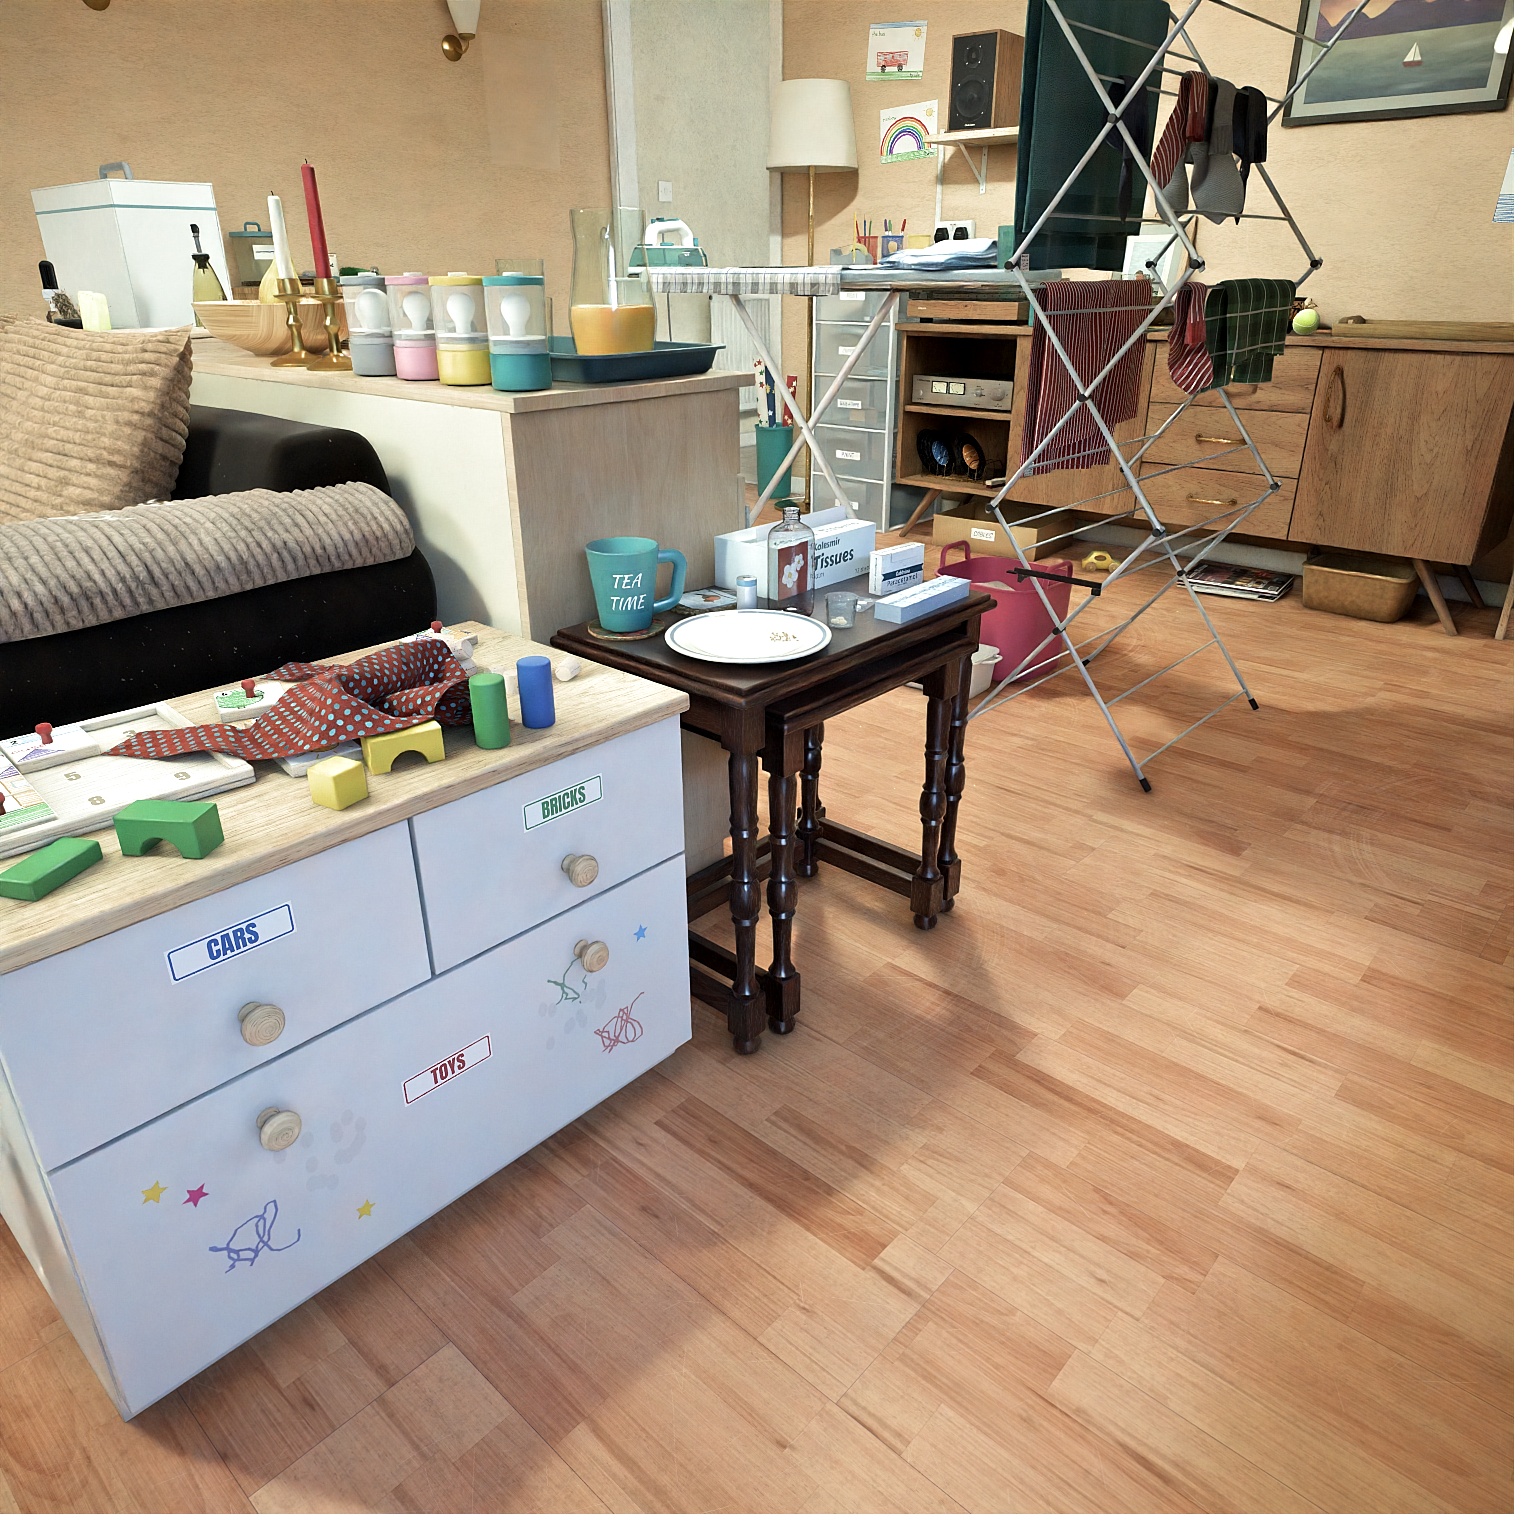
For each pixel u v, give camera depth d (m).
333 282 1.580
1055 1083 1.340
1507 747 2.262
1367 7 2.964
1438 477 2.806
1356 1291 1.066
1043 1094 1.322
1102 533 3.929
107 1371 0.917
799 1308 1.052
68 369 1.424
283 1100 0.940
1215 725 2.378
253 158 3.888
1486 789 2.082
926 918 1.638
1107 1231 1.134
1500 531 3.006
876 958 1.584
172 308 2.343
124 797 0.930
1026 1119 1.283
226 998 0.875
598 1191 1.187
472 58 4.378
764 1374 0.989
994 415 3.626
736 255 5.698
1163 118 3.397
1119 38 1.903
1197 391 1.949
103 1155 0.834
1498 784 2.102
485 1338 1.024
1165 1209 1.160
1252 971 1.550
